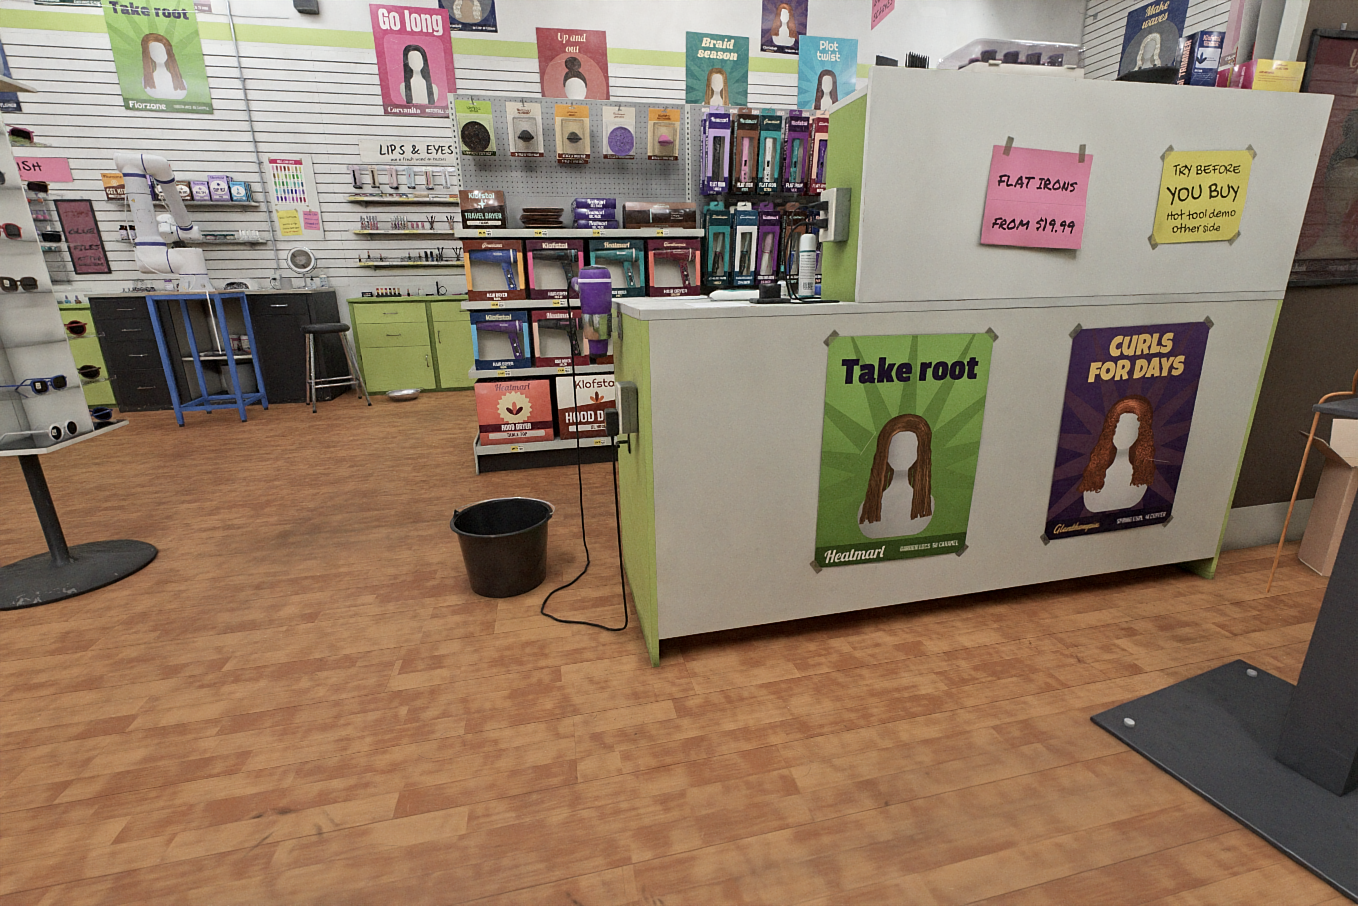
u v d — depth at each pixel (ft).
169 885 3.254
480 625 5.636
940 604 5.861
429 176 16.664
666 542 4.714
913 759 4.010
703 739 4.212
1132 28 18.491
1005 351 4.955
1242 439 5.825
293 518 8.243
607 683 4.806
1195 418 5.617
